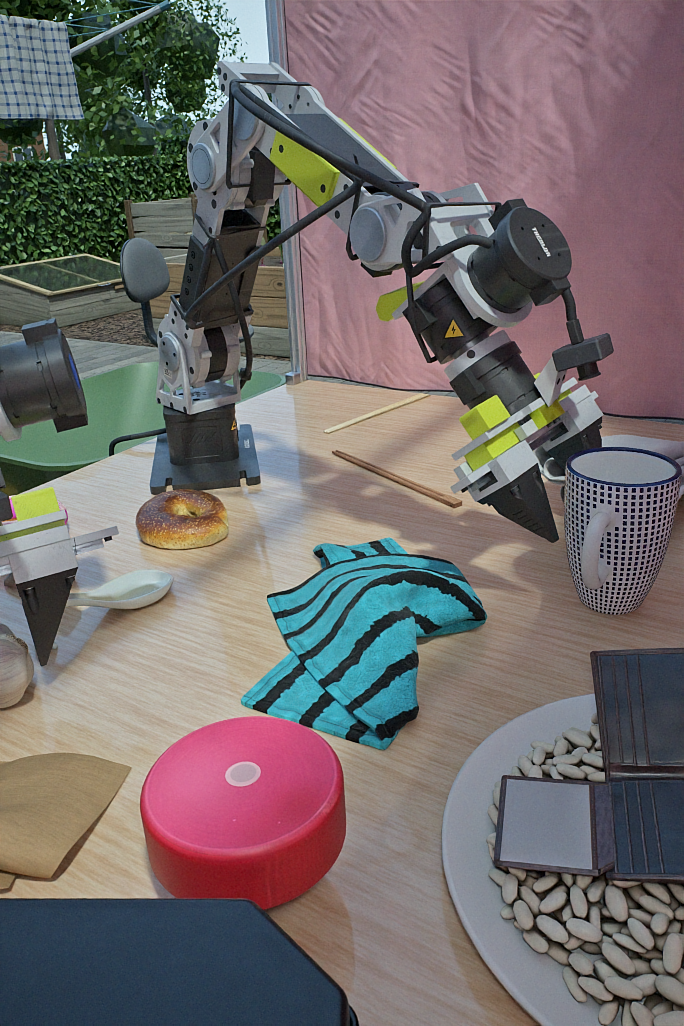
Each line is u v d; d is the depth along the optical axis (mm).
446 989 371
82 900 257
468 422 614
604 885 389
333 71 1185
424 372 1278
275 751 417
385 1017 360
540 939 373
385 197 634
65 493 956
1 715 572
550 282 580
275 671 600
